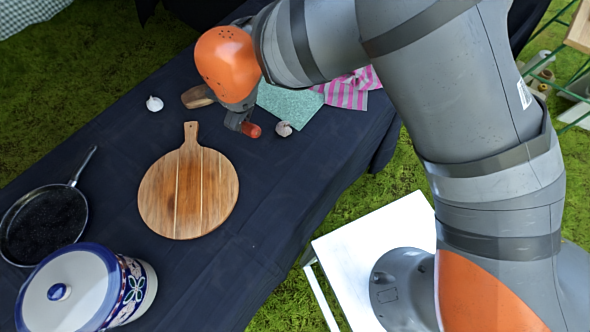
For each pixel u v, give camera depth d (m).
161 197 0.797
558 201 0.273
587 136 1.886
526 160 0.256
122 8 2.227
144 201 0.790
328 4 0.343
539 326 0.281
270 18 0.375
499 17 0.215
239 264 0.744
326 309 1.241
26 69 1.909
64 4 1.938
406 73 0.239
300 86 0.433
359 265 0.725
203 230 0.762
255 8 1.191
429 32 0.210
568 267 0.320
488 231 0.291
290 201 0.827
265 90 0.997
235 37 0.489
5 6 1.695
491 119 0.243
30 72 1.903
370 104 0.996
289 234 0.787
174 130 0.914
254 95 0.617
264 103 0.973
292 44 0.357
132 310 0.582
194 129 0.899
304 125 0.945
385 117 1.143
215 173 0.836
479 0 0.193
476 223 0.297
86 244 0.533
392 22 0.221
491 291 0.295
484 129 0.249
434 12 0.201
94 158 0.858
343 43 0.357
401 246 0.743
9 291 0.693
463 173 0.282
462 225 0.312
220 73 0.491
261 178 0.854
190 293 0.709
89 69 1.940
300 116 0.956
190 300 0.702
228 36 0.483
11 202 0.788
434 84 0.233
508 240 0.280
